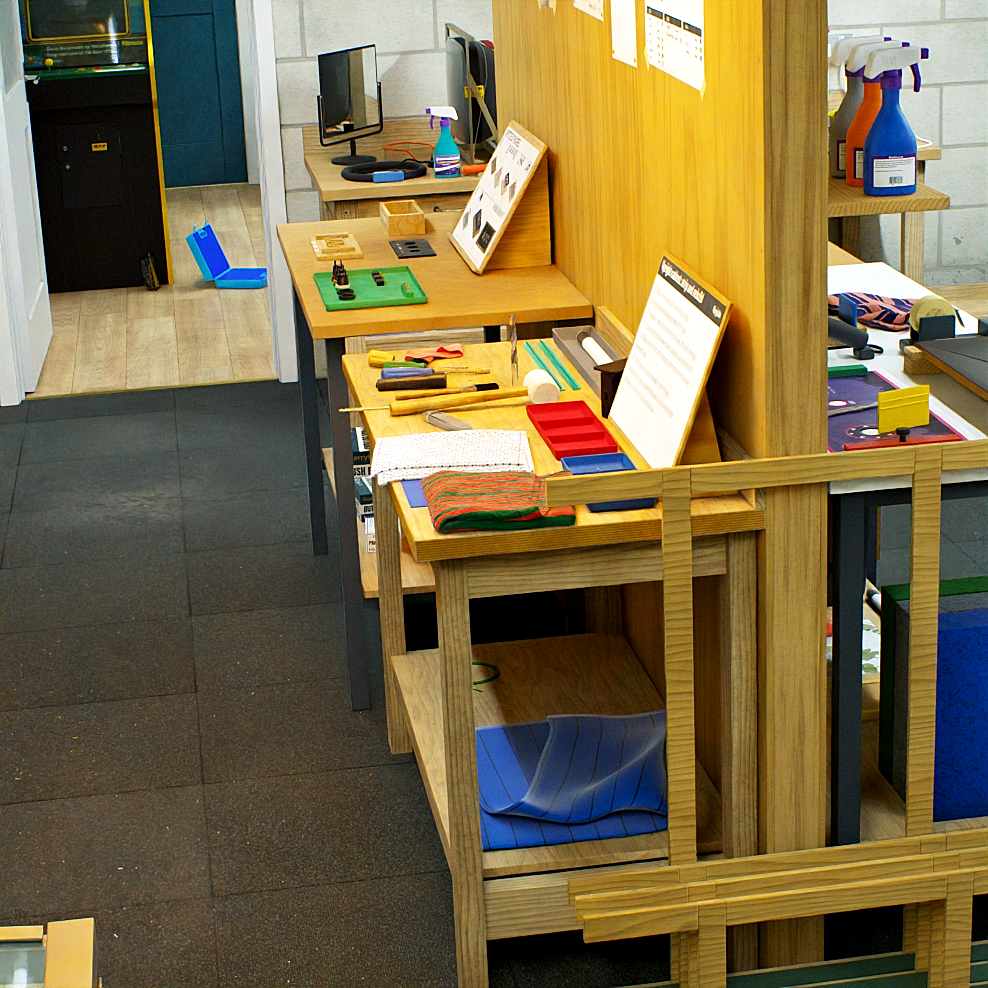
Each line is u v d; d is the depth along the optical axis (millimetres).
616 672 4376
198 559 5832
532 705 4235
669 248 3847
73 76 8827
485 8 7317
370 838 4214
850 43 3396
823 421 3333
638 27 3926
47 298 8330
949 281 7885
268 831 4261
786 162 3197
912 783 3511
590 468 3583
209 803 4392
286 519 6127
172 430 7061
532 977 3689
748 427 3420
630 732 4024
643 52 3906
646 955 3743
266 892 4020
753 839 3582
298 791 4430
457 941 3594
